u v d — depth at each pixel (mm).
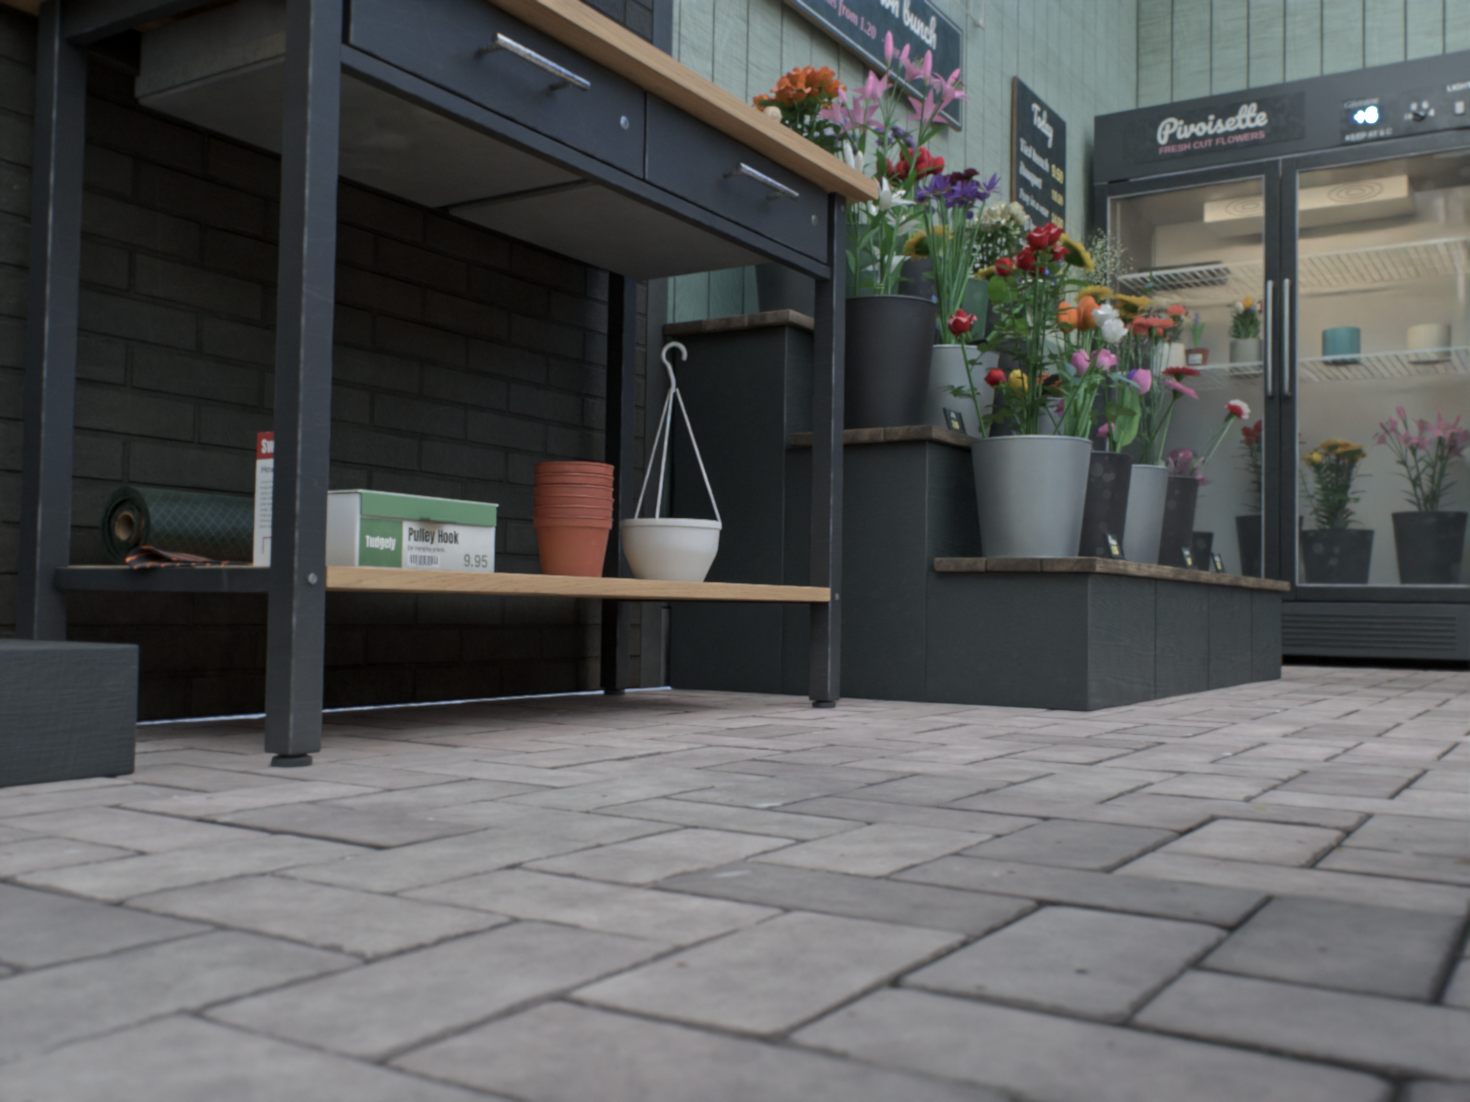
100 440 1767
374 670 2158
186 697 1871
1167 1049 530
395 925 707
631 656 2729
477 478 2359
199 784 1237
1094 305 2762
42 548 1605
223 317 1926
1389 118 4563
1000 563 2411
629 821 1066
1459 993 613
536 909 753
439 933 692
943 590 2487
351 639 2119
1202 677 3001
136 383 1811
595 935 692
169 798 1141
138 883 802
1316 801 1245
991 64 4372
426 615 2254
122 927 696
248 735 1695
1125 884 845
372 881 824
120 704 1280
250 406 1963
